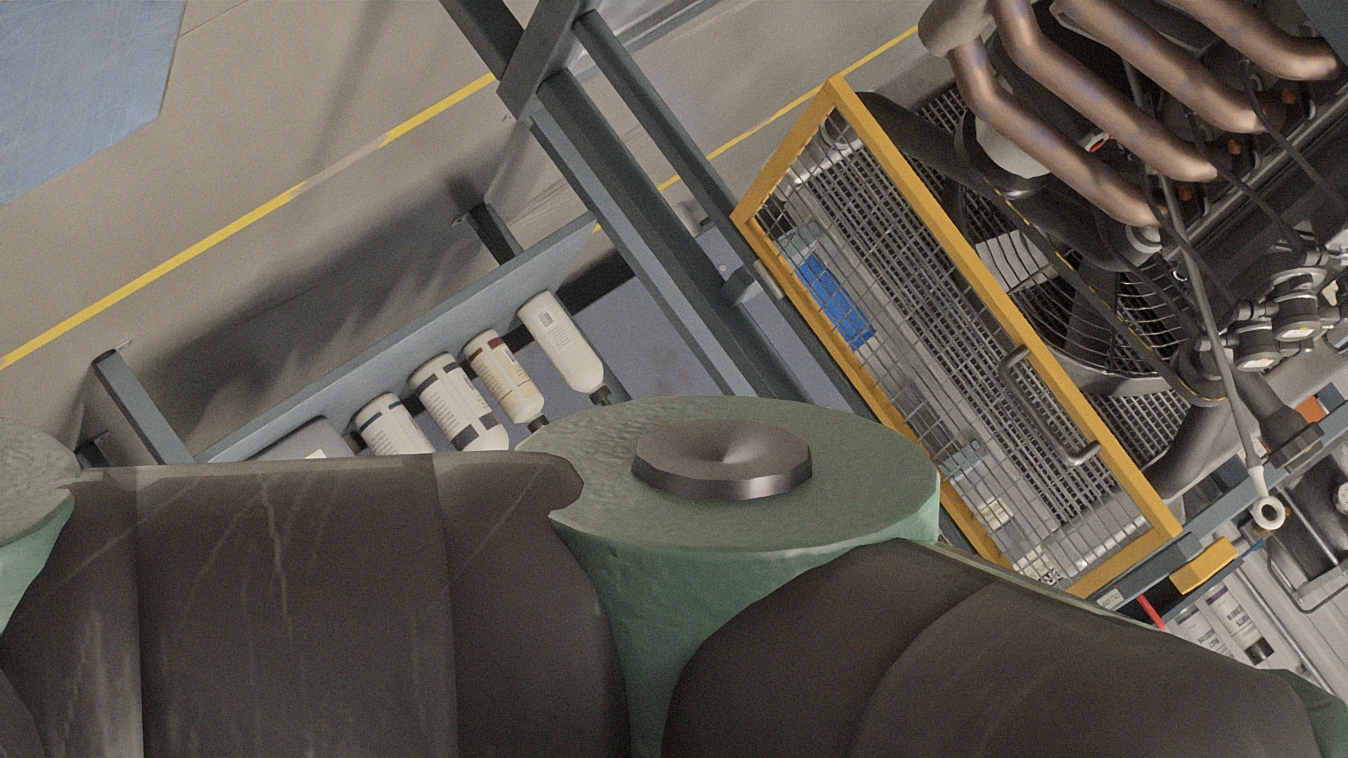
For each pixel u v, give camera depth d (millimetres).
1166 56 2596
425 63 4091
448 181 4766
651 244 3431
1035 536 3361
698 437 82
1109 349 3430
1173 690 69
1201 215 2796
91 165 3542
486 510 77
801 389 3391
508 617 75
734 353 3404
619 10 3476
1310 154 2621
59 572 74
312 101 3901
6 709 71
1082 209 3186
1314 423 2899
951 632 72
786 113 6156
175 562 75
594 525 77
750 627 75
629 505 78
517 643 75
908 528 78
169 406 4862
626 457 81
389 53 3939
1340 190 2587
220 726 74
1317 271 2719
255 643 74
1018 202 3214
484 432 4714
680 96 5344
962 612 73
